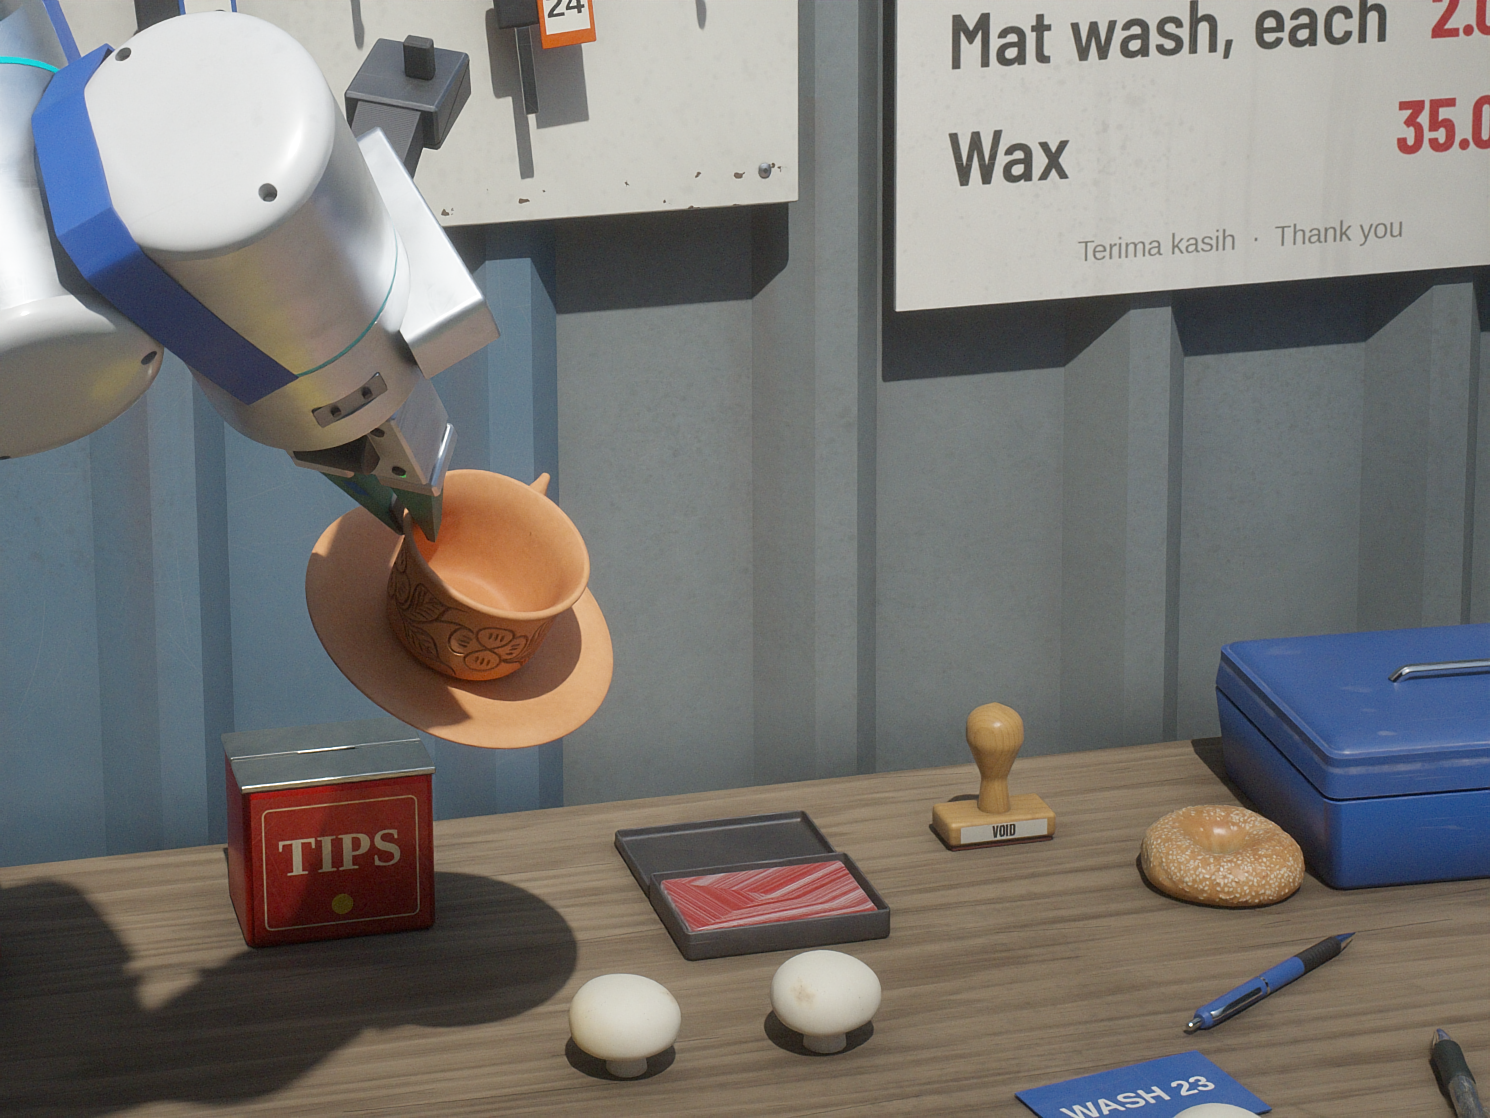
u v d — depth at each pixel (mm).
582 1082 1562
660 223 1863
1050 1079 1555
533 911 1740
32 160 1212
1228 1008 1602
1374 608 1991
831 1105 1536
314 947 1705
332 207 1186
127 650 1829
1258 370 1955
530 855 1807
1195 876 1723
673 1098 1546
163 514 1807
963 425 1922
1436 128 1915
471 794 1883
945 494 1928
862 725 1924
